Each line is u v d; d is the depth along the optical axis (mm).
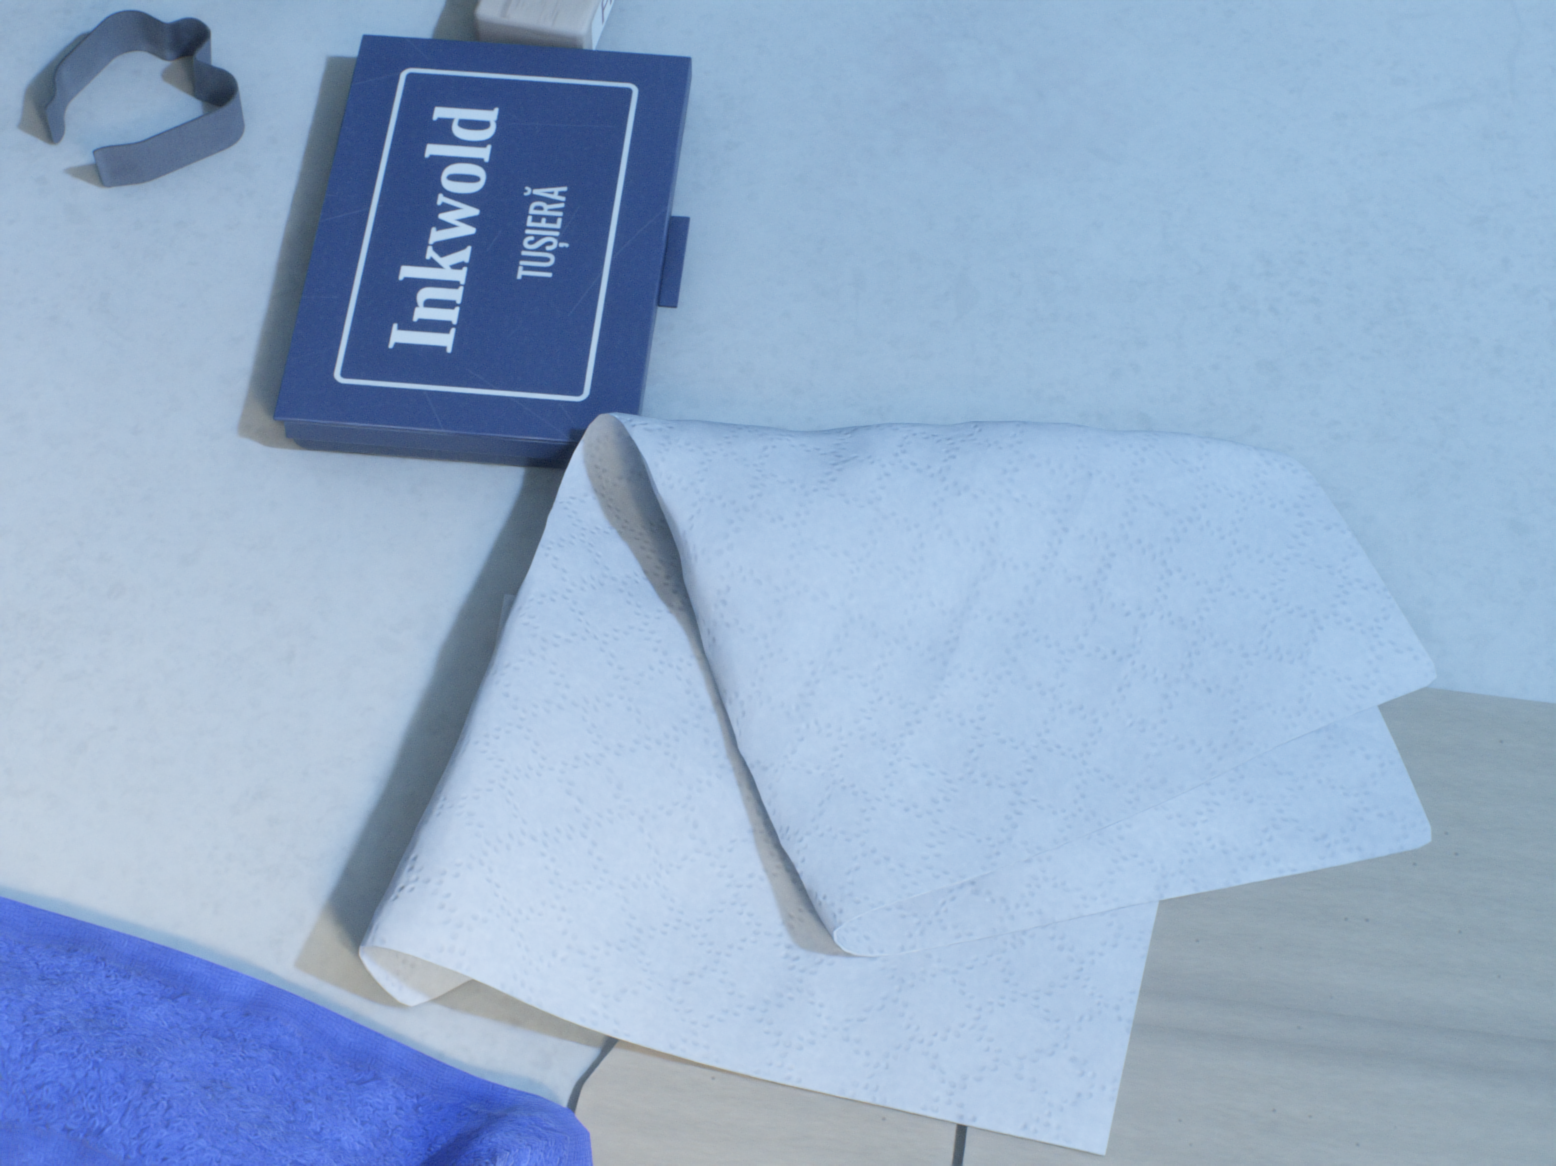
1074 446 633
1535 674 627
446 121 691
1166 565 625
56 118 699
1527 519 648
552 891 583
